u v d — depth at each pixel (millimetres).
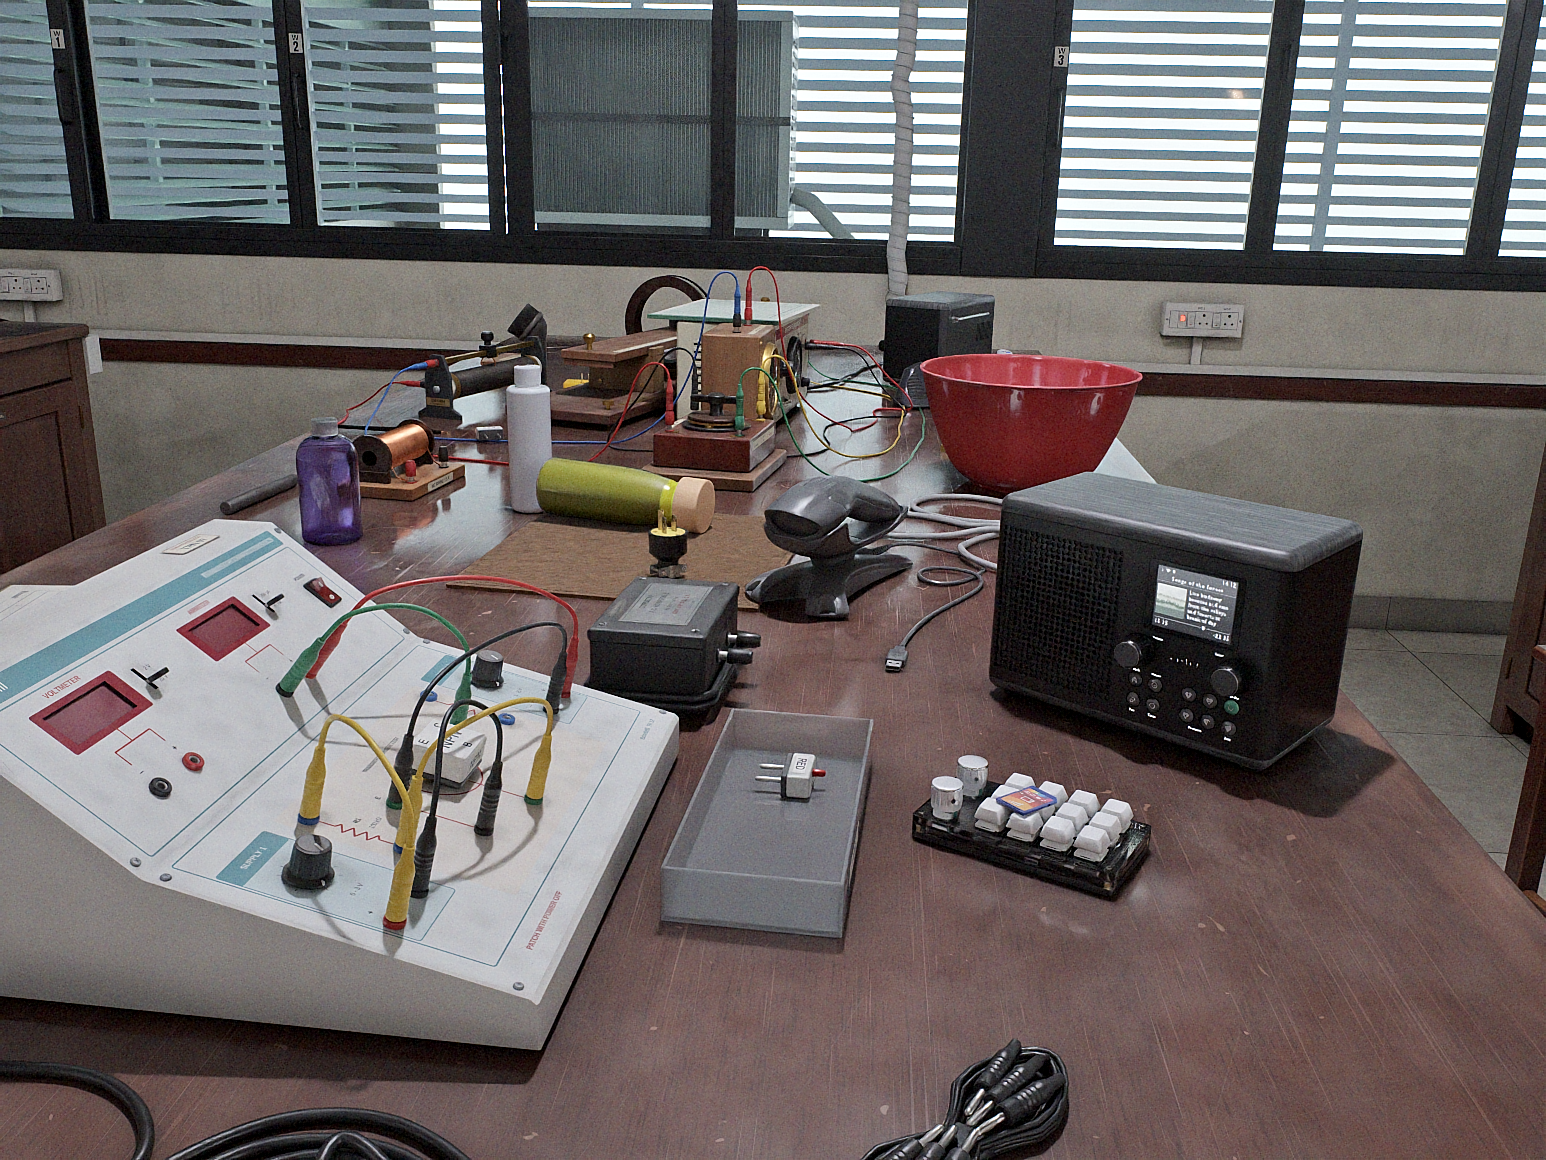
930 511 1610
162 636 746
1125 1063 619
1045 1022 648
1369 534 3903
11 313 4006
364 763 751
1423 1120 586
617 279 3844
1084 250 3721
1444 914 751
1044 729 988
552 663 1096
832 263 3780
